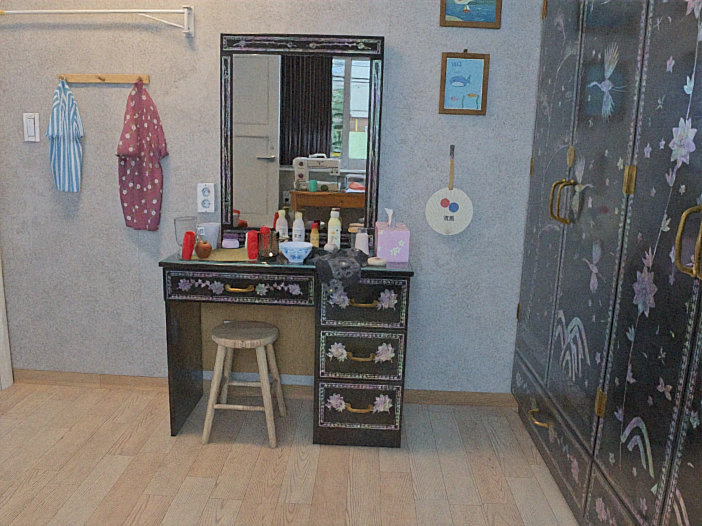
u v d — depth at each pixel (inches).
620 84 58.47
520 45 89.39
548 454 76.66
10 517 65.70
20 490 71.08
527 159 92.88
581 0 70.00
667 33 48.88
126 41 90.97
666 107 48.98
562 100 76.59
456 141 92.66
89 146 94.51
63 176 93.43
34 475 74.56
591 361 63.74
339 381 83.32
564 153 75.30
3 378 99.53
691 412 43.37
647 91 52.53
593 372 63.03
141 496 71.52
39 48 91.52
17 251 98.50
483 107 90.79
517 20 88.65
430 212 94.11
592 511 61.04
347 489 75.04
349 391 83.59
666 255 48.38
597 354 62.13
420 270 97.06
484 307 98.02
